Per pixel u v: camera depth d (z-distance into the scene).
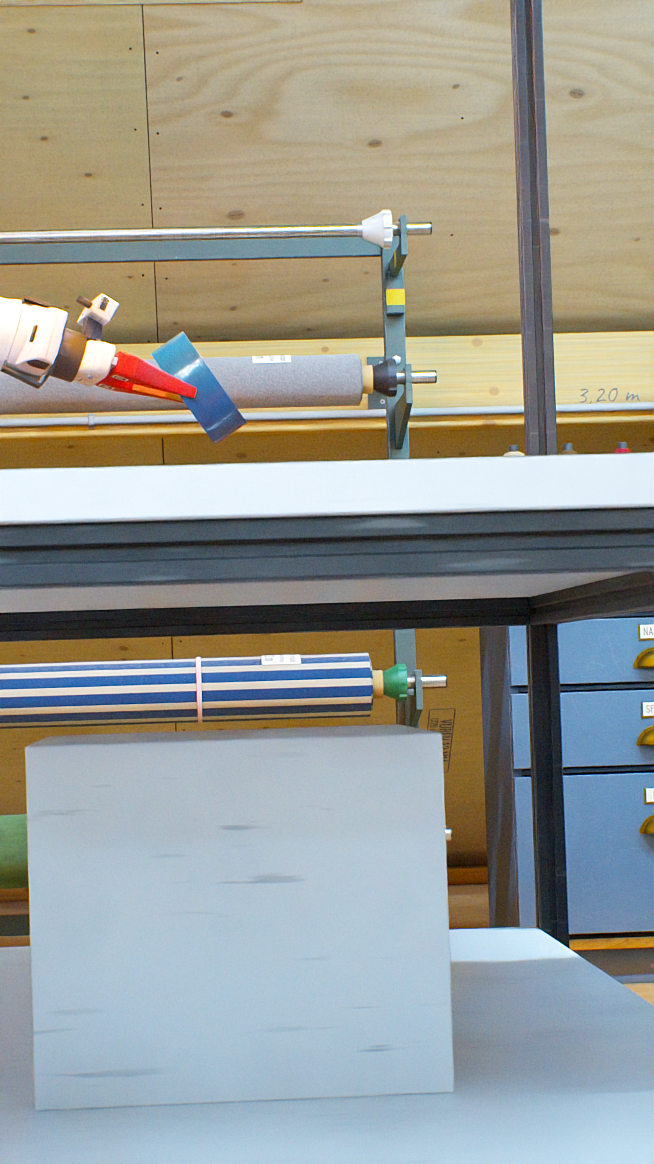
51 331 2.645
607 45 4.299
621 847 4.284
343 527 1.465
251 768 1.992
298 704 4.144
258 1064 1.983
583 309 4.836
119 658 5.695
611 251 4.710
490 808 4.635
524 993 2.590
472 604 3.235
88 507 1.445
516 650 4.288
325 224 4.218
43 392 4.145
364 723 5.974
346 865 1.994
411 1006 1.993
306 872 1.992
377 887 1.995
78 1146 1.815
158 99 4.338
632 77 4.361
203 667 4.146
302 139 4.433
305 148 4.451
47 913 1.976
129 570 1.455
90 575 1.453
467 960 2.901
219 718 4.159
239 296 4.750
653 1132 1.798
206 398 2.767
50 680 4.120
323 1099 1.981
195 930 1.984
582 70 4.341
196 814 1.987
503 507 1.462
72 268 4.663
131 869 1.982
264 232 4.207
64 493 1.444
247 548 1.469
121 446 5.088
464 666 5.803
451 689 5.878
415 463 1.459
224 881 1.987
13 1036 2.394
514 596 3.199
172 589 2.569
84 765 1.983
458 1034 2.312
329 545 1.473
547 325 3.267
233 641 5.668
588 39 4.285
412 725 4.311
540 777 3.232
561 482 1.465
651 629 4.301
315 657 4.175
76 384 4.147
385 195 4.557
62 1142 1.833
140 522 1.457
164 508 1.448
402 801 1.999
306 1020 1.987
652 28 4.274
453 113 4.404
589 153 4.502
